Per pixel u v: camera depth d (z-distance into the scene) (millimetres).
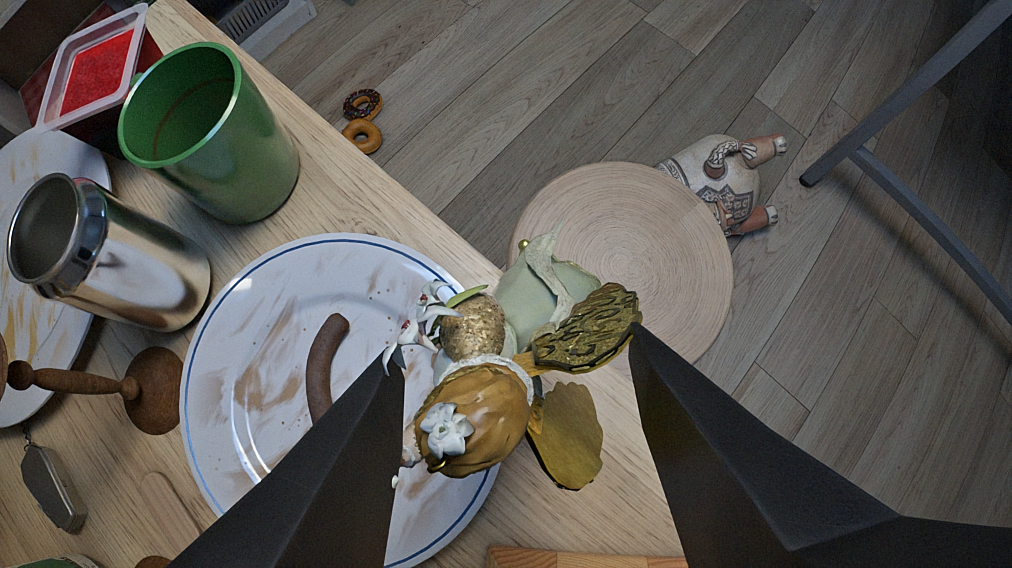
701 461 65
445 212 1106
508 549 239
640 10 1281
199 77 251
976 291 1055
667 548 248
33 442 253
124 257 201
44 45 835
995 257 1083
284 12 1202
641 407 91
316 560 59
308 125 320
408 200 304
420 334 88
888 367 1004
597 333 101
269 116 259
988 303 1045
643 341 89
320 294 277
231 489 241
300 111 323
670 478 79
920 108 1219
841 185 1135
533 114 1177
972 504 893
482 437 67
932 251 1087
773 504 50
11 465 249
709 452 62
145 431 260
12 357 267
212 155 220
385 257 276
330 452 69
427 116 1175
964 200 1133
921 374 996
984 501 892
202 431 248
